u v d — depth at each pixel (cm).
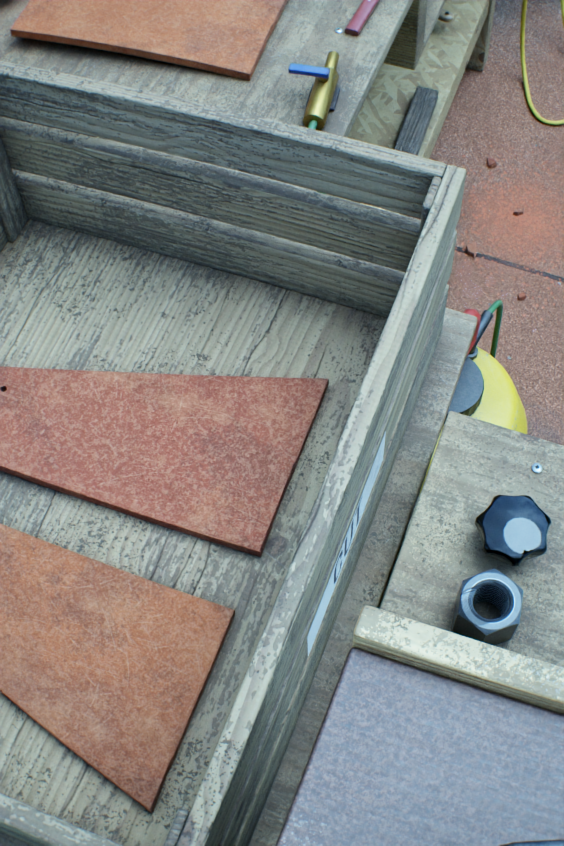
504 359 184.3
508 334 186.7
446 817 39.0
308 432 84.7
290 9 111.5
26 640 76.6
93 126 81.9
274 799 73.2
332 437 85.1
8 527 80.5
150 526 81.8
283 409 85.2
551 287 191.4
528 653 72.6
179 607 77.5
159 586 78.3
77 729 73.4
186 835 53.1
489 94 214.9
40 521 82.2
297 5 111.9
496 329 144.4
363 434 63.9
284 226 84.5
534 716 40.8
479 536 76.9
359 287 87.9
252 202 83.3
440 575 75.6
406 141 172.5
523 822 38.8
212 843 55.1
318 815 39.2
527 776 39.7
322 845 38.7
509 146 207.7
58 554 79.6
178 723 73.5
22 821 53.5
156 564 80.3
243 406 85.5
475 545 76.6
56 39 107.9
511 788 39.5
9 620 77.3
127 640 76.5
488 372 132.1
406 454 85.8
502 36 223.7
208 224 88.9
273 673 57.3
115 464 83.2
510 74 217.8
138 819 71.3
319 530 61.1
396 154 74.4
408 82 182.6
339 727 40.8
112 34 107.3
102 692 74.7
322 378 86.4
